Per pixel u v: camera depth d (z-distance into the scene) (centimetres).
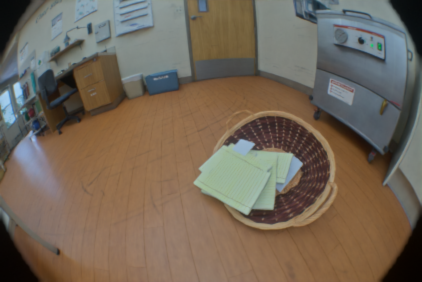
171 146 75.7
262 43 189.4
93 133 99.4
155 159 67.6
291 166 48.9
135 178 57.2
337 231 26.3
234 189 39.8
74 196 44.4
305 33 105.4
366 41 24.6
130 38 145.1
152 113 117.6
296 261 23.9
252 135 67.1
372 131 39.6
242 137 67.4
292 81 157.2
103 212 40.8
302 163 48.9
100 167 63.3
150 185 53.9
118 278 20.0
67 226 29.6
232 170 45.5
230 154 53.1
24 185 35.1
